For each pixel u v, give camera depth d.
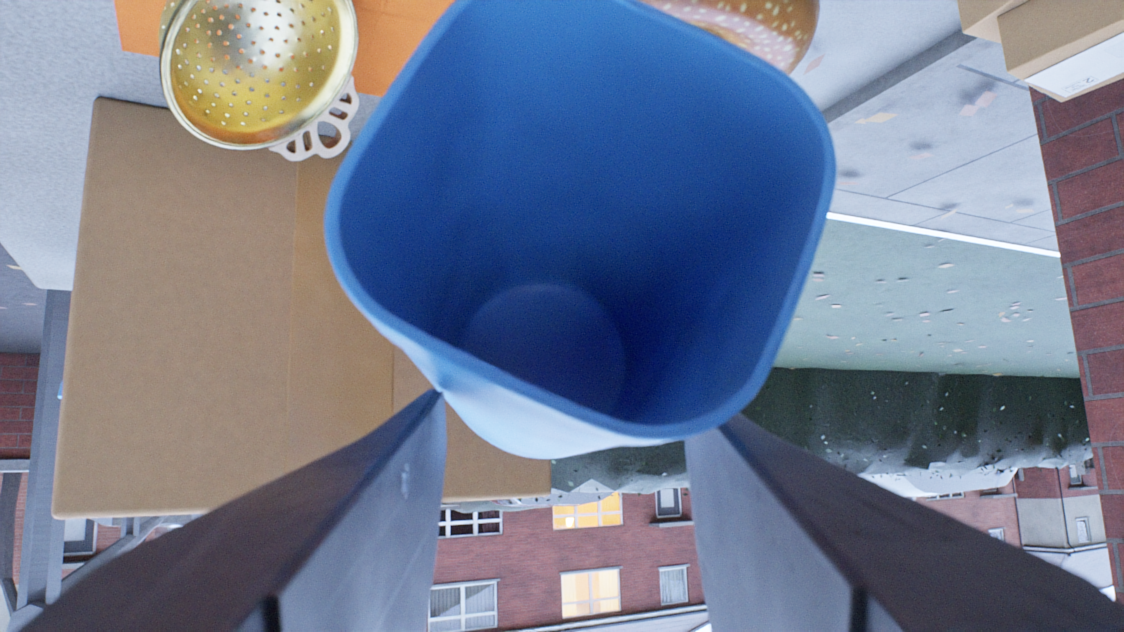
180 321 0.299
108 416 0.280
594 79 0.130
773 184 0.123
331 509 0.080
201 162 0.315
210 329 0.305
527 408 0.099
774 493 0.085
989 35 1.099
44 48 0.266
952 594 0.062
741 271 0.131
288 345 0.319
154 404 0.289
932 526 0.075
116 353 0.286
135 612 0.060
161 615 0.059
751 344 0.105
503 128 0.141
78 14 0.248
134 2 0.243
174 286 0.301
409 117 0.110
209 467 0.295
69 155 0.354
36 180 0.380
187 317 0.301
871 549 0.070
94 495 0.273
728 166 0.132
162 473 0.286
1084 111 1.218
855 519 0.077
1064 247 1.238
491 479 0.355
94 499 0.273
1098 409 1.174
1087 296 1.200
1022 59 1.015
